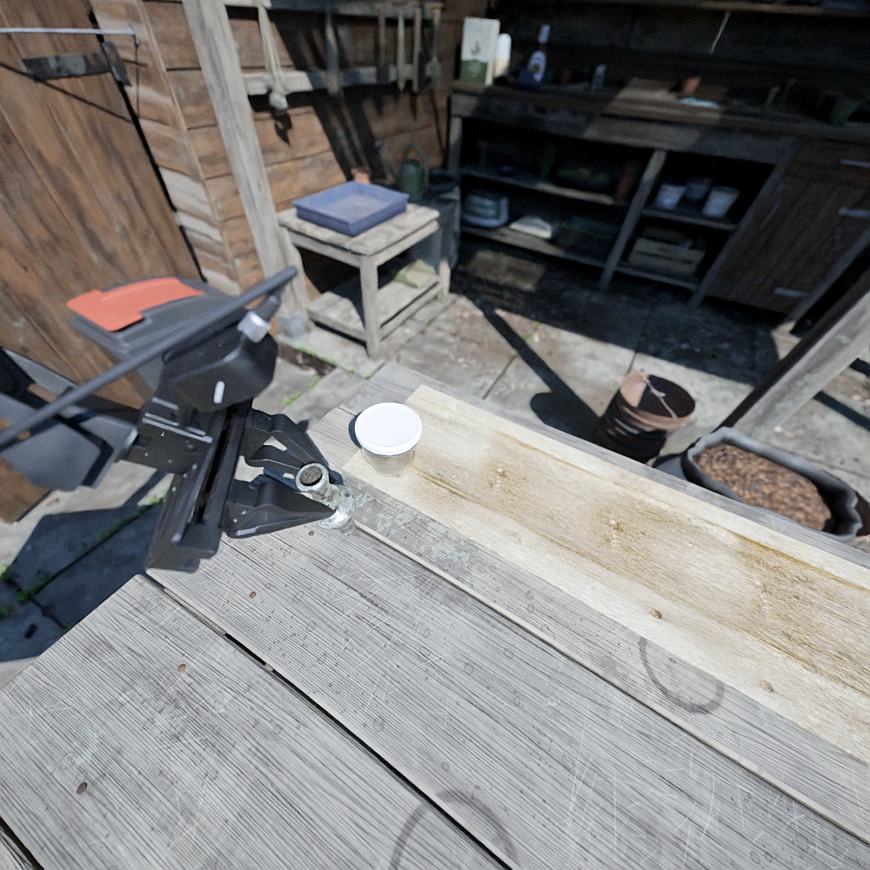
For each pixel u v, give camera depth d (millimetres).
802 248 2126
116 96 1322
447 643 374
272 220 1607
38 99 1117
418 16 1949
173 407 226
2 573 1135
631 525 477
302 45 1565
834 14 1910
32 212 1139
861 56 2063
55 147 1172
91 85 1245
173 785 301
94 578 1147
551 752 328
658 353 2166
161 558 215
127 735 319
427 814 298
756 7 2000
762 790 326
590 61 2497
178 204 1565
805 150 1919
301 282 1883
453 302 2424
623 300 2585
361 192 1904
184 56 1255
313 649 363
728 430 1053
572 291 2635
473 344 2116
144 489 1351
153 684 341
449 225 2073
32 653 1020
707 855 299
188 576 402
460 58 2477
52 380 233
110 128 1316
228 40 1251
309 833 289
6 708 327
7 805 291
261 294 180
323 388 1777
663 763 330
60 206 1204
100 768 306
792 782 331
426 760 318
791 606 426
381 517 461
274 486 261
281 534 438
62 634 1050
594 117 2189
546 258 2991
